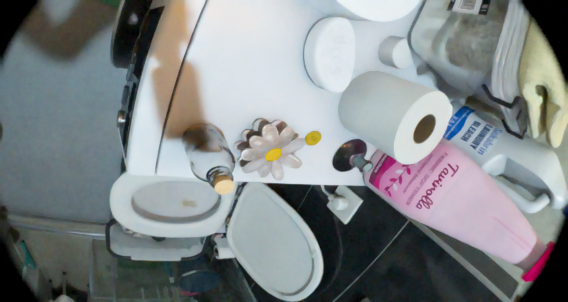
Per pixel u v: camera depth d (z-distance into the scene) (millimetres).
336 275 614
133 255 1046
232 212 967
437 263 403
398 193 362
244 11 222
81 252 1194
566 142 283
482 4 205
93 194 1099
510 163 318
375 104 278
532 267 177
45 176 930
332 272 628
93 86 867
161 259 1107
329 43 249
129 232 1139
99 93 894
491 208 254
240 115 283
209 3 205
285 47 260
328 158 376
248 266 857
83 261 1230
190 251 1218
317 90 306
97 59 820
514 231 219
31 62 671
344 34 248
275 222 764
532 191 301
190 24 209
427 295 397
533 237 199
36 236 1000
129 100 267
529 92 190
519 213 231
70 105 855
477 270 334
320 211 709
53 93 791
